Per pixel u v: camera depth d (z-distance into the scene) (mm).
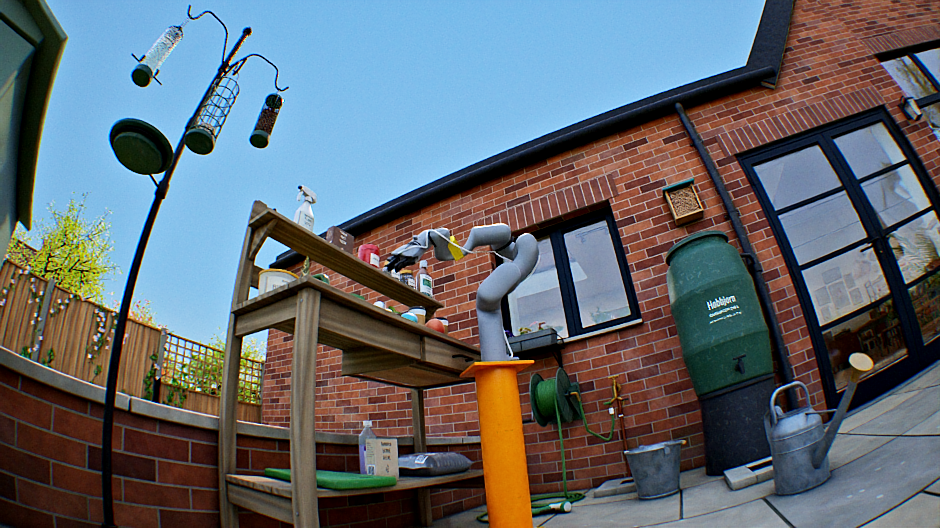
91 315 3059
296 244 1366
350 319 1054
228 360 1006
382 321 1179
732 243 2320
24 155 311
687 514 999
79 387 561
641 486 1464
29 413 399
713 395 1633
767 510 719
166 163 720
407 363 1295
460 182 3636
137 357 3532
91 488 479
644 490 1445
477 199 3607
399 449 1653
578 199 3080
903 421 713
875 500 384
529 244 1586
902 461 450
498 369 1319
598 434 2281
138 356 3549
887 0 1935
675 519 987
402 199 4095
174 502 689
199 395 4207
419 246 1541
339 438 1344
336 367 3633
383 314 1138
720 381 1612
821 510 522
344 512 1224
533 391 2284
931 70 2918
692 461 1903
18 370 400
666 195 2612
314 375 846
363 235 4214
